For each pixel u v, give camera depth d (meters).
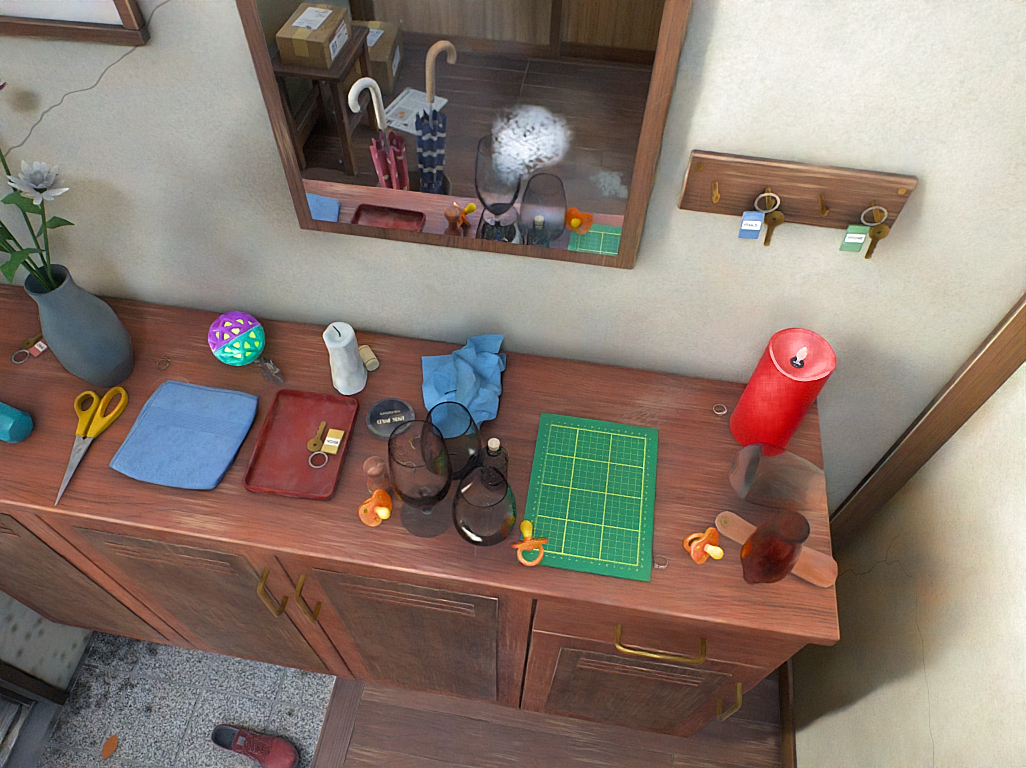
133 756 1.768
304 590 1.136
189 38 0.792
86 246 1.116
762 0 0.663
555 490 1.008
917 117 0.729
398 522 0.981
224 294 1.159
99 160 0.963
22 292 1.215
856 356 1.034
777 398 0.946
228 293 1.155
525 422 1.075
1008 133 0.725
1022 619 0.897
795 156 0.790
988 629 0.964
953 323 0.951
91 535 1.083
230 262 1.092
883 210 0.793
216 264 1.101
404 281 1.064
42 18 0.789
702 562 0.947
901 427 1.151
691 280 0.968
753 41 0.695
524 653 1.222
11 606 1.621
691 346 1.076
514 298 1.055
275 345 1.153
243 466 1.028
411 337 1.171
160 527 0.973
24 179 0.798
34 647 1.716
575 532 0.972
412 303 1.101
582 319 1.068
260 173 0.937
